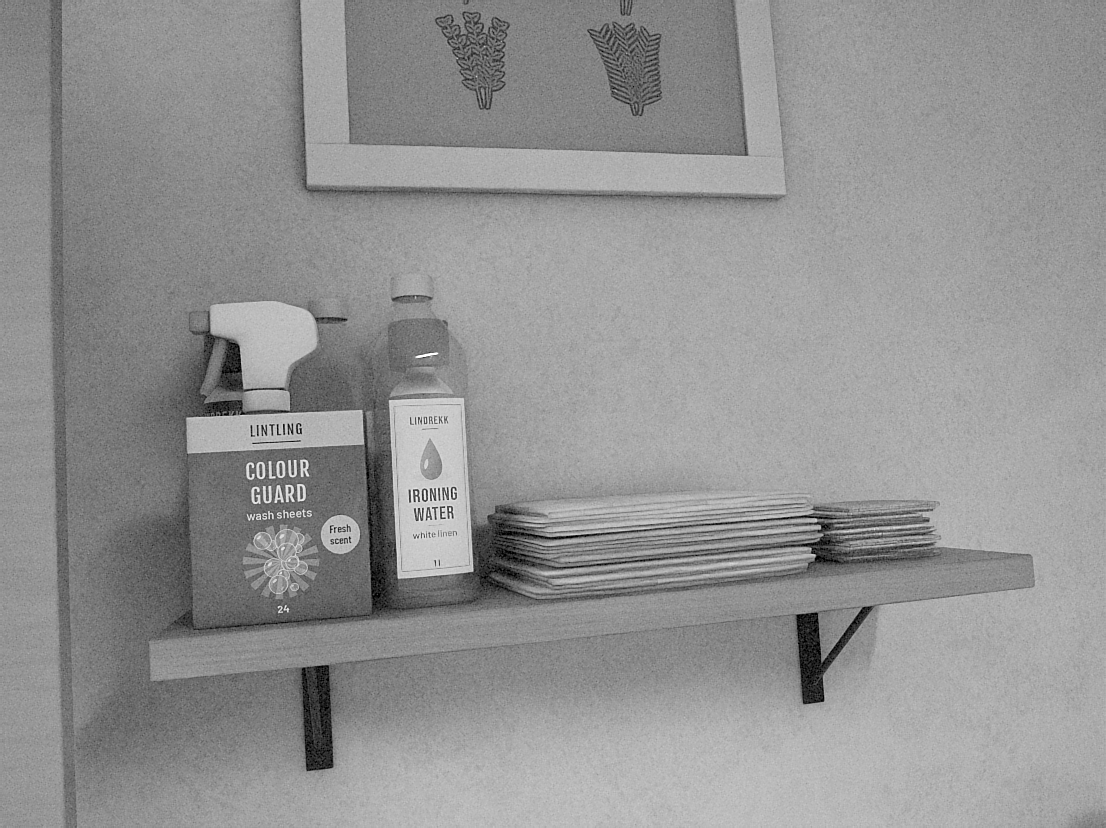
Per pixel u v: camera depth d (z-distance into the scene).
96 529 0.780
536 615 0.646
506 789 0.845
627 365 0.913
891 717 0.948
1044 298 1.046
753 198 0.965
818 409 0.961
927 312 1.005
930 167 1.024
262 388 0.694
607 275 0.917
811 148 0.988
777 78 0.986
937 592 0.726
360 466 0.648
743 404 0.940
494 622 0.638
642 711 0.884
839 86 1.005
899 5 1.035
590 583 0.673
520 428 0.880
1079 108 1.086
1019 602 1.000
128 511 0.788
